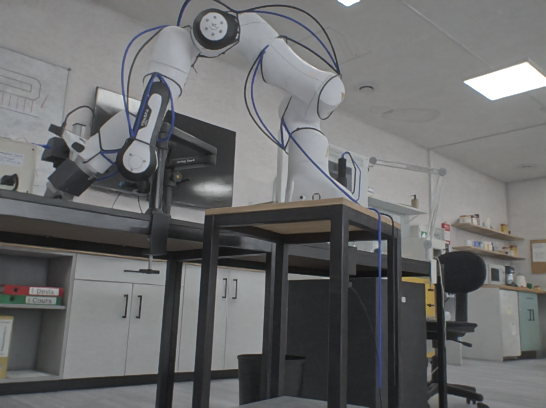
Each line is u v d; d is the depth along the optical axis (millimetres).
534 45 4138
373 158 2661
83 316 3029
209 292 1315
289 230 1568
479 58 4353
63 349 2929
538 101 5174
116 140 1370
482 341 6369
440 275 2510
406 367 2351
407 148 6423
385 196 5978
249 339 3842
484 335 6363
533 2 3580
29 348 3147
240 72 4675
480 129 6019
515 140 6342
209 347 1299
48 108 3446
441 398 2407
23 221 1576
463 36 4046
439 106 5408
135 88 3925
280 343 1574
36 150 1409
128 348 3193
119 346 3155
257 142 4713
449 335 2948
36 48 3453
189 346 3488
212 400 2830
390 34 4058
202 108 4334
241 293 3844
